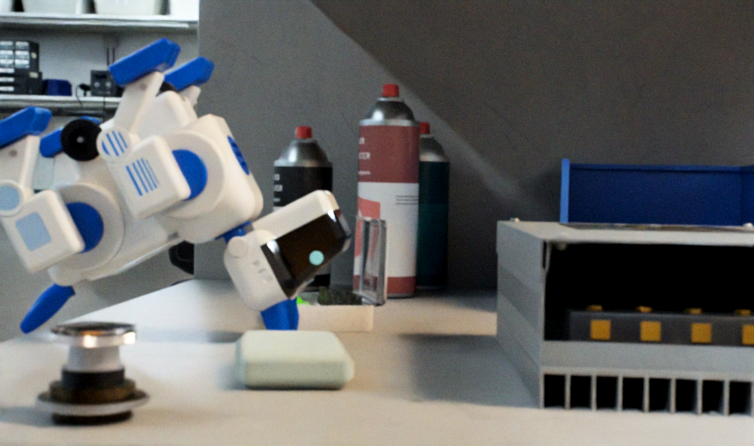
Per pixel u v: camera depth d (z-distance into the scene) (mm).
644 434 605
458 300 1262
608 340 662
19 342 882
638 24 1398
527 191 1415
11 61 6154
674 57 1395
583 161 1408
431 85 1422
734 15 1388
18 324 6458
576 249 946
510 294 843
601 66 1403
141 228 880
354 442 567
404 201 1261
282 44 1438
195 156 866
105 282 6408
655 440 591
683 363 658
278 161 1325
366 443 565
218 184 871
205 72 959
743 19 1387
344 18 1430
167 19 5974
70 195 881
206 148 871
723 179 1374
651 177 1387
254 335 761
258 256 872
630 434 603
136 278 6392
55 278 891
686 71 1395
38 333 932
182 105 896
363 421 616
